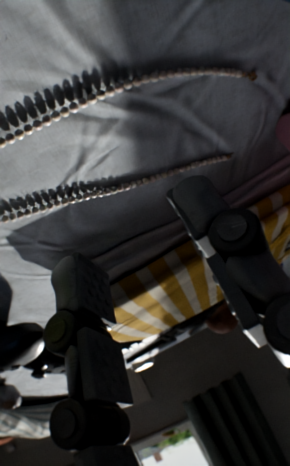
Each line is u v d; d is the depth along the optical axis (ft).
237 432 4.286
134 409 5.378
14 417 1.488
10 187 0.440
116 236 0.696
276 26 0.387
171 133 0.501
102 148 0.463
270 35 0.399
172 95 0.433
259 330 0.181
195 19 0.337
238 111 0.524
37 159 0.422
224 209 0.236
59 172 0.463
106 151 0.472
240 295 0.187
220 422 4.379
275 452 4.162
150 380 5.589
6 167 0.407
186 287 0.849
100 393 0.207
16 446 5.101
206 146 0.571
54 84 0.339
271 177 0.733
